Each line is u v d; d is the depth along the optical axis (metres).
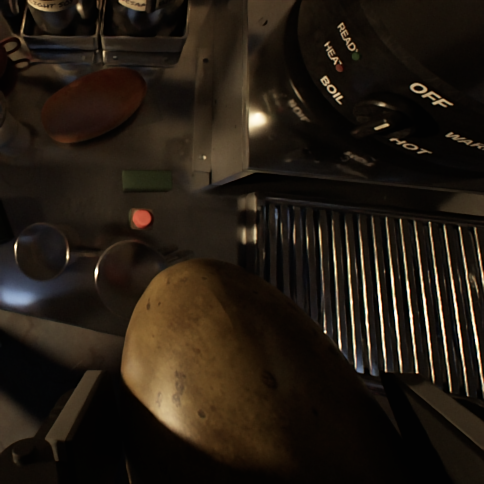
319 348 0.083
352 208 0.351
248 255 0.376
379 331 0.340
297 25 0.306
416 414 0.068
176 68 0.464
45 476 0.062
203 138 0.429
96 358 1.137
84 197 0.444
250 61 0.321
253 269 0.359
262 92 0.311
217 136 0.402
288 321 0.086
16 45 0.500
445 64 0.190
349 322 0.347
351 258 0.344
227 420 0.071
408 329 0.335
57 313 0.414
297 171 0.288
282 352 0.078
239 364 0.077
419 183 0.267
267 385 0.073
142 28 0.436
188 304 0.092
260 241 0.361
